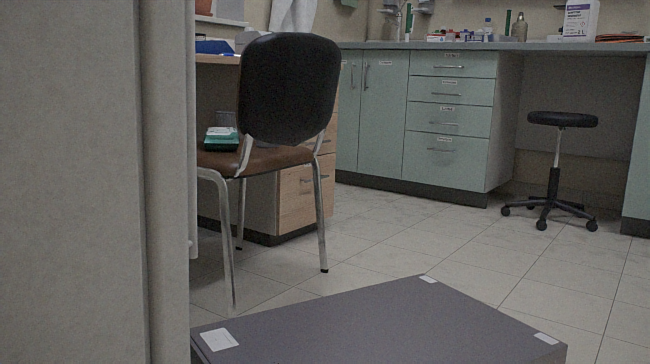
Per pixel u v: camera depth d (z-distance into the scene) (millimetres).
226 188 1360
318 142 1685
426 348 1013
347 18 3432
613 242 2320
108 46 445
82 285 459
